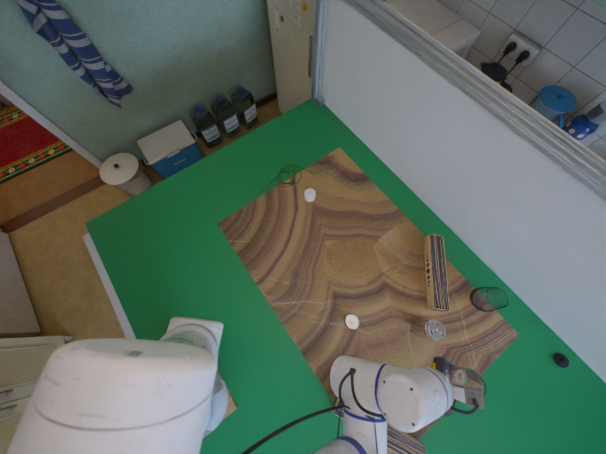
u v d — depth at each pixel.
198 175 1.234
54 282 1.884
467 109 0.774
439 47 0.728
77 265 1.931
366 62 0.995
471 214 0.988
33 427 0.166
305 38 1.462
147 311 1.003
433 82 0.815
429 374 0.575
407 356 0.944
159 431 0.180
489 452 0.840
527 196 0.772
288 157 1.273
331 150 1.289
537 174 0.714
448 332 0.974
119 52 1.544
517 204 0.812
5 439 1.102
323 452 0.462
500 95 0.667
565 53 1.078
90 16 1.352
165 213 1.159
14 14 1.199
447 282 1.044
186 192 1.199
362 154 1.280
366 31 0.915
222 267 1.067
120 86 1.656
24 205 2.118
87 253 1.966
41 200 2.135
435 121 0.889
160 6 1.490
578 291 0.807
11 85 1.379
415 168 1.100
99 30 1.415
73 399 0.168
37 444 0.161
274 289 1.033
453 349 0.953
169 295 1.025
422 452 0.794
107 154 1.998
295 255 1.086
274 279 1.048
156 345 0.254
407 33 0.753
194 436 0.205
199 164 1.257
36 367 1.394
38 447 0.160
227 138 2.375
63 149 2.321
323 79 1.286
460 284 1.041
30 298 1.842
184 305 1.011
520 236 0.867
